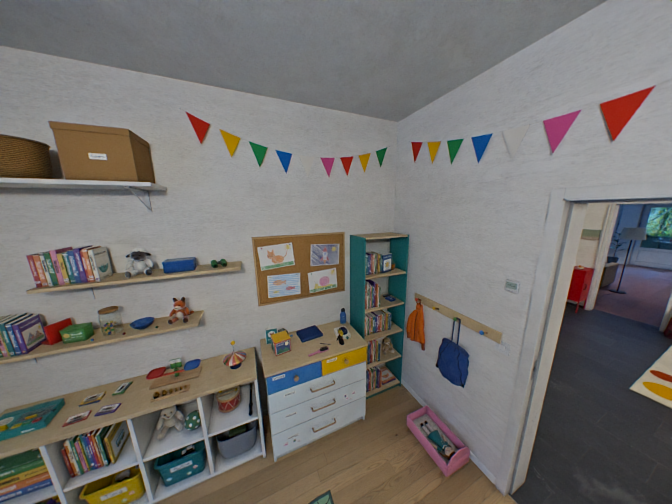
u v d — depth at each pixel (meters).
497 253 1.391
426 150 1.836
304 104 1.741
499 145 1.320
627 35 0.857
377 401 2.249
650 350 2.977
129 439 1.493
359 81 1.444
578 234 1.162
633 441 1.824
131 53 1.159
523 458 1.458
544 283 1.171
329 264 2.092
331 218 2.025
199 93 1.453
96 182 1.117
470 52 1.187
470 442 1.713
